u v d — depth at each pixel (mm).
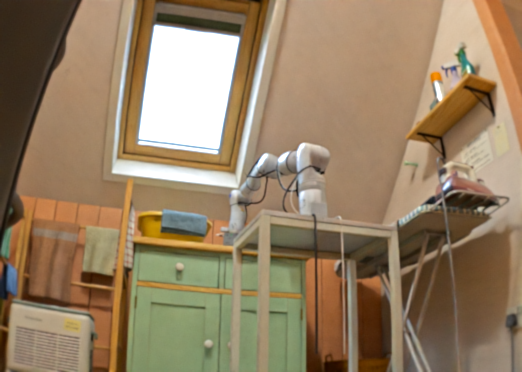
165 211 2045
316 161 1643
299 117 2369
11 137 82
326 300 2498
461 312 1826
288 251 1652
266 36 2226
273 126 2369
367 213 2667
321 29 2197
